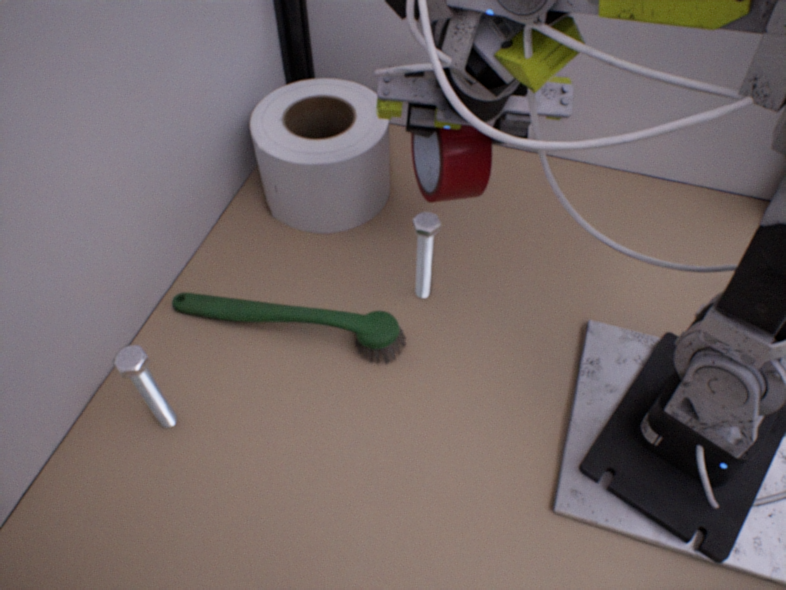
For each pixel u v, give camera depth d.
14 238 0.458
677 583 0.485
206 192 0.699
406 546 0.506
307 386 0.599
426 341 0.629
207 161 0.685
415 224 0.577
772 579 0.479
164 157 0.608
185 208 0.667
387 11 0.724
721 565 0.490
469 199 0.754
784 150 0.318
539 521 0.517
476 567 0.495
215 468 0.549
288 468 0.548
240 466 0.550
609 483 0.526
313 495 0.533
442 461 0.550
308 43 0.784
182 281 0.682
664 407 0.497
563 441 0.560
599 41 0.669
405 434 0.567
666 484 0.516
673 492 0.511
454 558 0.500
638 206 0.742
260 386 0.600
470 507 0.525
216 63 0.653
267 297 0.666
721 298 0.400
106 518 0.523
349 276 0.682
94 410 0.586
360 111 0.689
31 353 0.504
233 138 0.726
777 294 0.369
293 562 0.500
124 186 0.562
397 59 0.769
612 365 0.597
